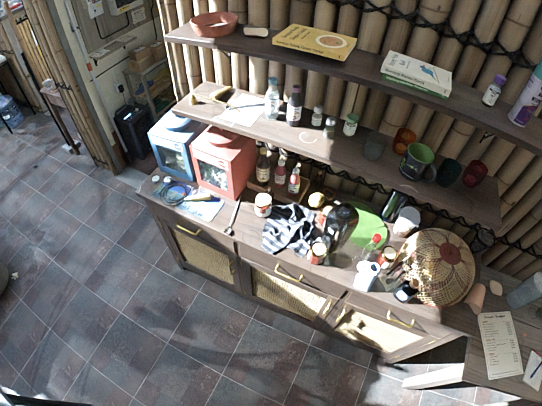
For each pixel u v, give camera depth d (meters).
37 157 2.648
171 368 1.574
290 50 0.783
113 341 1.641
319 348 1.683
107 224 2.179
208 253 1.518
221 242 1.294
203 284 1.922
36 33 1.468
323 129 1.001
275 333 1.738
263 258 1.220
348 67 0.733
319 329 1.650
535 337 0.991
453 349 1.647
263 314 1.812
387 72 0.690
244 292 1.721
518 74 0.655
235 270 1.494
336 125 1.018
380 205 1.322
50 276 1.871
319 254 1.047
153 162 2.607
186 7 0.991
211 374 1.569
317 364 1.623
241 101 1.090
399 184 0.856
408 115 0.968
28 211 2.220
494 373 0.918
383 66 0.684
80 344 1.602
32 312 1.688
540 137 0.610
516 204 0.979
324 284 1.153
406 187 0.850
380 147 0.957
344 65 0.739
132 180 2.462
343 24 0.815
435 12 0.657
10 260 1.915
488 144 0.870
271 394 1.512
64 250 2.013
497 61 0.664
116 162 2.423
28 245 2.013
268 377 1.572
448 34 0.688
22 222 2.145
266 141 0.972
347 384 1.547
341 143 0.959
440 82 0.654
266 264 1.253
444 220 1.203
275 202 1.279
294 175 1.200
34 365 1.470
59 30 1.438
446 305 0.976
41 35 1.458
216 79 1.210
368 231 1.188
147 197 1.276
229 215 1.230
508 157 0.876
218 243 1.318
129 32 2.114
